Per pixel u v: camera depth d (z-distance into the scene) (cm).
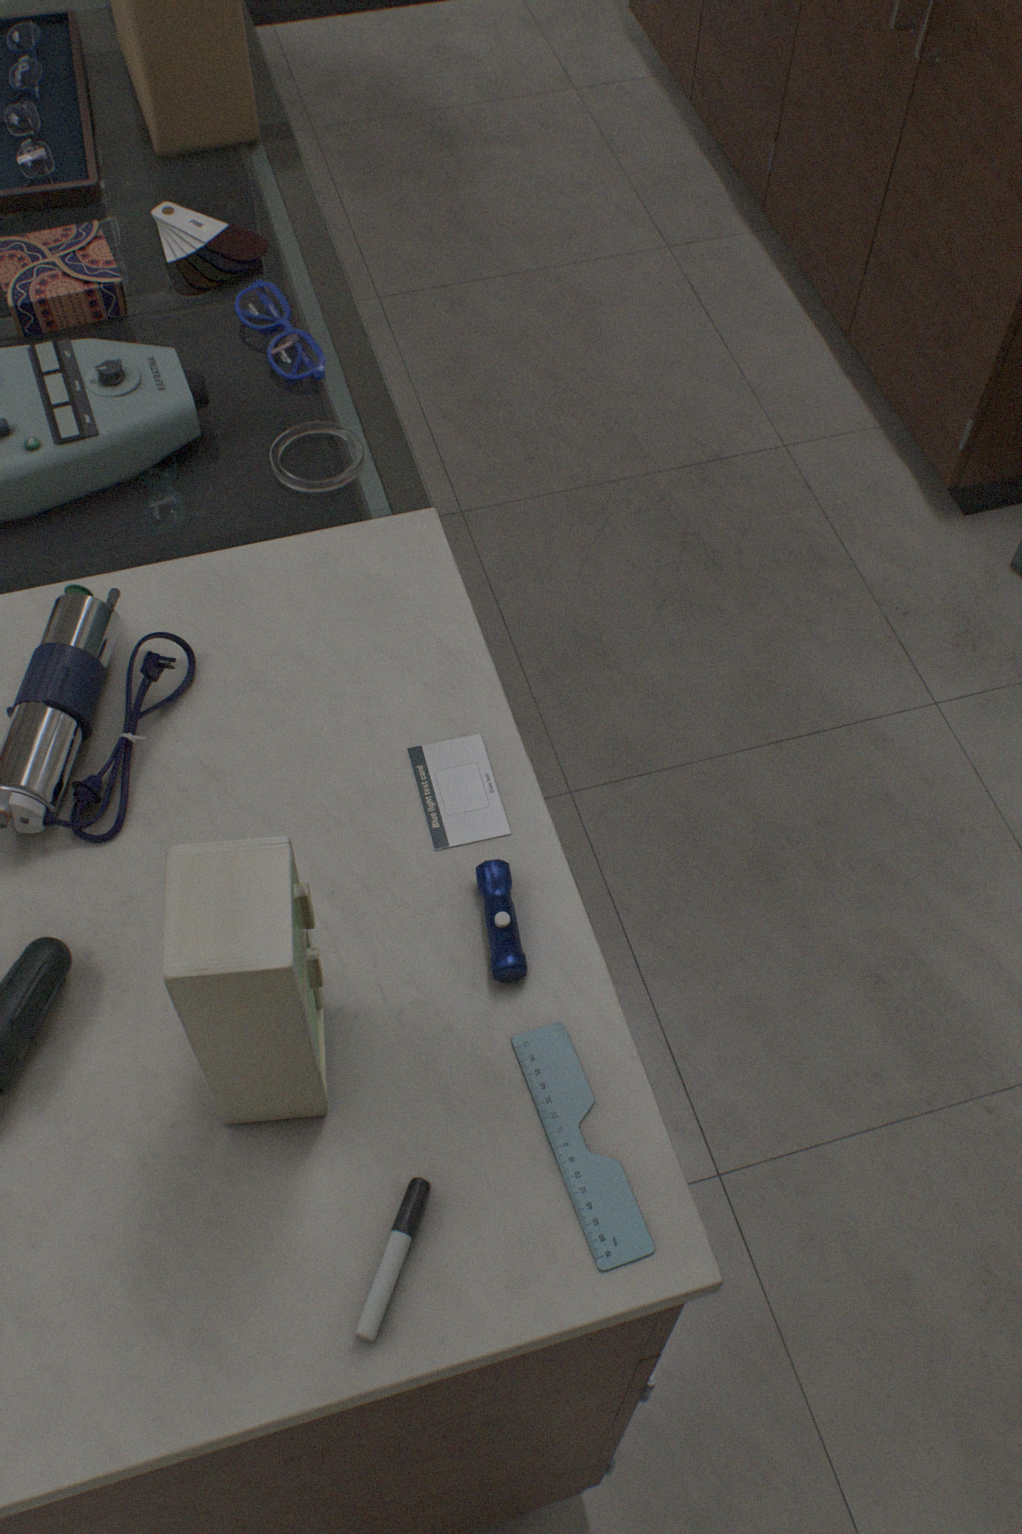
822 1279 170.2
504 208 291.0
